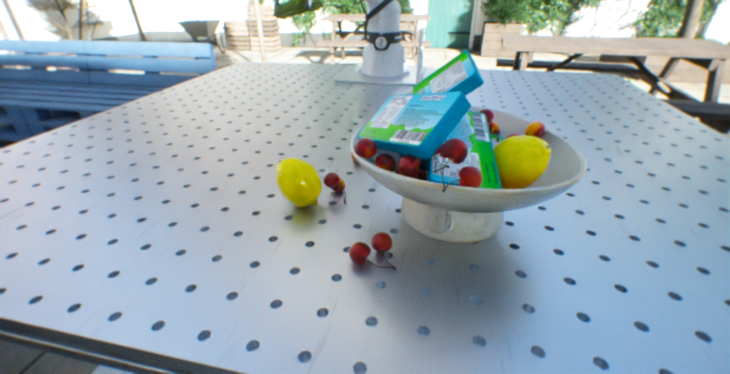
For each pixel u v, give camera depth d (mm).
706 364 305
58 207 541
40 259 433
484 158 409
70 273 411
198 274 407
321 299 373
